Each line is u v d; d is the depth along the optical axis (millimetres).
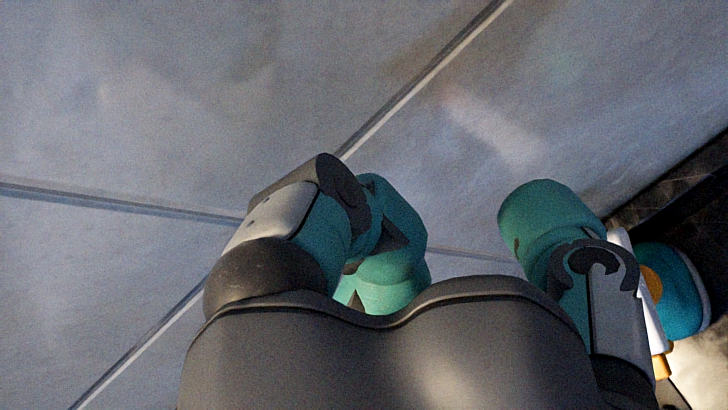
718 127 457
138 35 153
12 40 138
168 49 161
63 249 207
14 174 170
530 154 330
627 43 280
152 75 165
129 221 212
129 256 229
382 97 224
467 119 267
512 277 110
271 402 99
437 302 108
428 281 193
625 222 497
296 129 215
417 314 108
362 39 193
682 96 369
